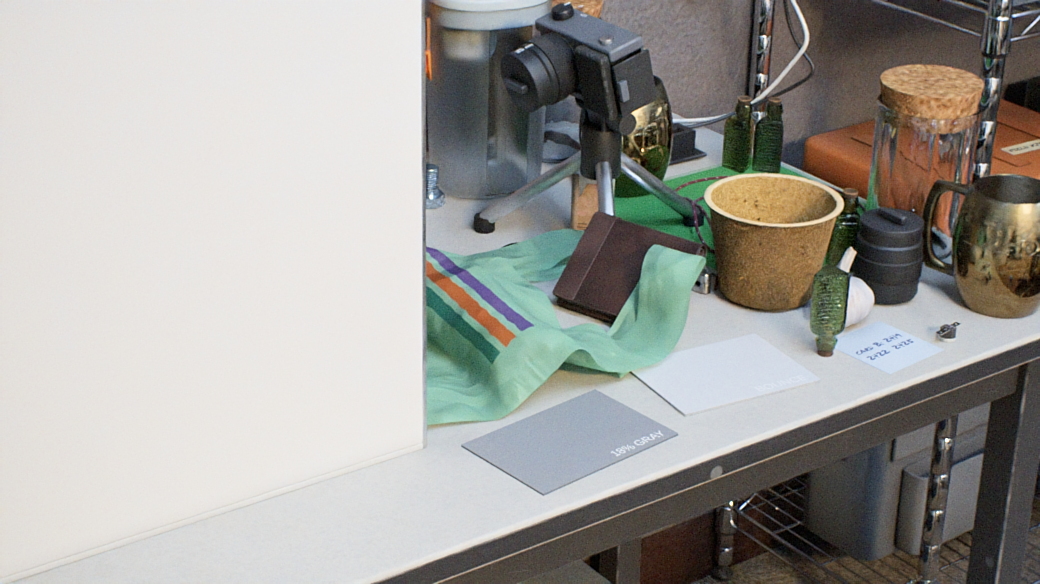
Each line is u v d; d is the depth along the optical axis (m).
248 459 1.448
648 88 1.779
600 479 1.509
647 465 1.530
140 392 1.369
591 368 1.681
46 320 1.304
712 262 1.885
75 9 1.234
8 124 1.236
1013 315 1.783
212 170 1.337
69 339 1.320
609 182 1.836
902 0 2.528
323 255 1.419
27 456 1.334
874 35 2.521
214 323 1.385
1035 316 1.793
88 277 1.311
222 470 1.437
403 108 1.413
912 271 1.790
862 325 1.769
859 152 2.375
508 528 1.444
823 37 2.466
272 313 1.412
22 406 1.317
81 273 1.306
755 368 1.679
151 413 1.381
